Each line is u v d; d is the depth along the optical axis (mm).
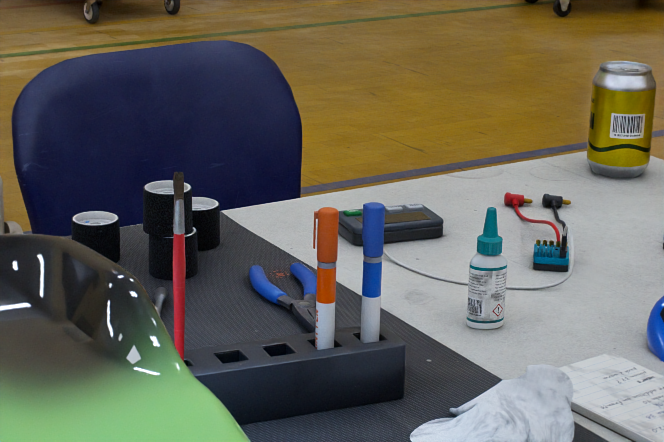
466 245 1488
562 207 1607
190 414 314
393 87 5240
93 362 334
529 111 4989
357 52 5729
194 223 1433
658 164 1764
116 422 311
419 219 1499
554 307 1344
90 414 314
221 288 1354
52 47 5670
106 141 1985
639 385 1179
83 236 1386
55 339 347
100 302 346
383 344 1138
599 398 1155
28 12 6254
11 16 6171
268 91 2115
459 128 4771
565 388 1088
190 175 2060
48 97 1936
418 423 1115
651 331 1260
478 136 4691
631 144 1690
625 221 1569
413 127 4768
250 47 2114
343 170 4323
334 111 4922
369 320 1140
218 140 2080
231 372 1089
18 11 6267
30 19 6126
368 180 4238
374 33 6054
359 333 1158
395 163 4400
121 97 2001
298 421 1113
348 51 5741
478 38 6019
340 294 1347
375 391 1140
